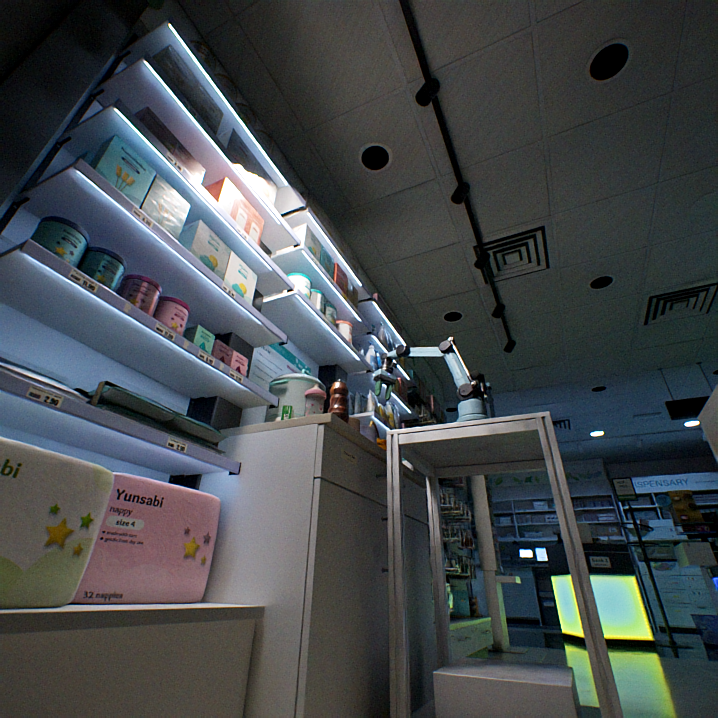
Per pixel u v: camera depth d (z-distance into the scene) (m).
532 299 3.734
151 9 1.714
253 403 1.448
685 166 2.551
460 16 1.922
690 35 1.960
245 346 1.596
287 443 1.178
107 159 1.053
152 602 0.872
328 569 1.019
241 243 1.511
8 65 1.132
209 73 1.503
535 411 6.000
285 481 1.117
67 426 0.906
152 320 1.033
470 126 2.371
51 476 0.678
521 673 1.080
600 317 3.944
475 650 2.699
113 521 0.843
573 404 5.738
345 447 1.244
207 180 1.592
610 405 5.738
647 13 1.891
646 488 6.807
